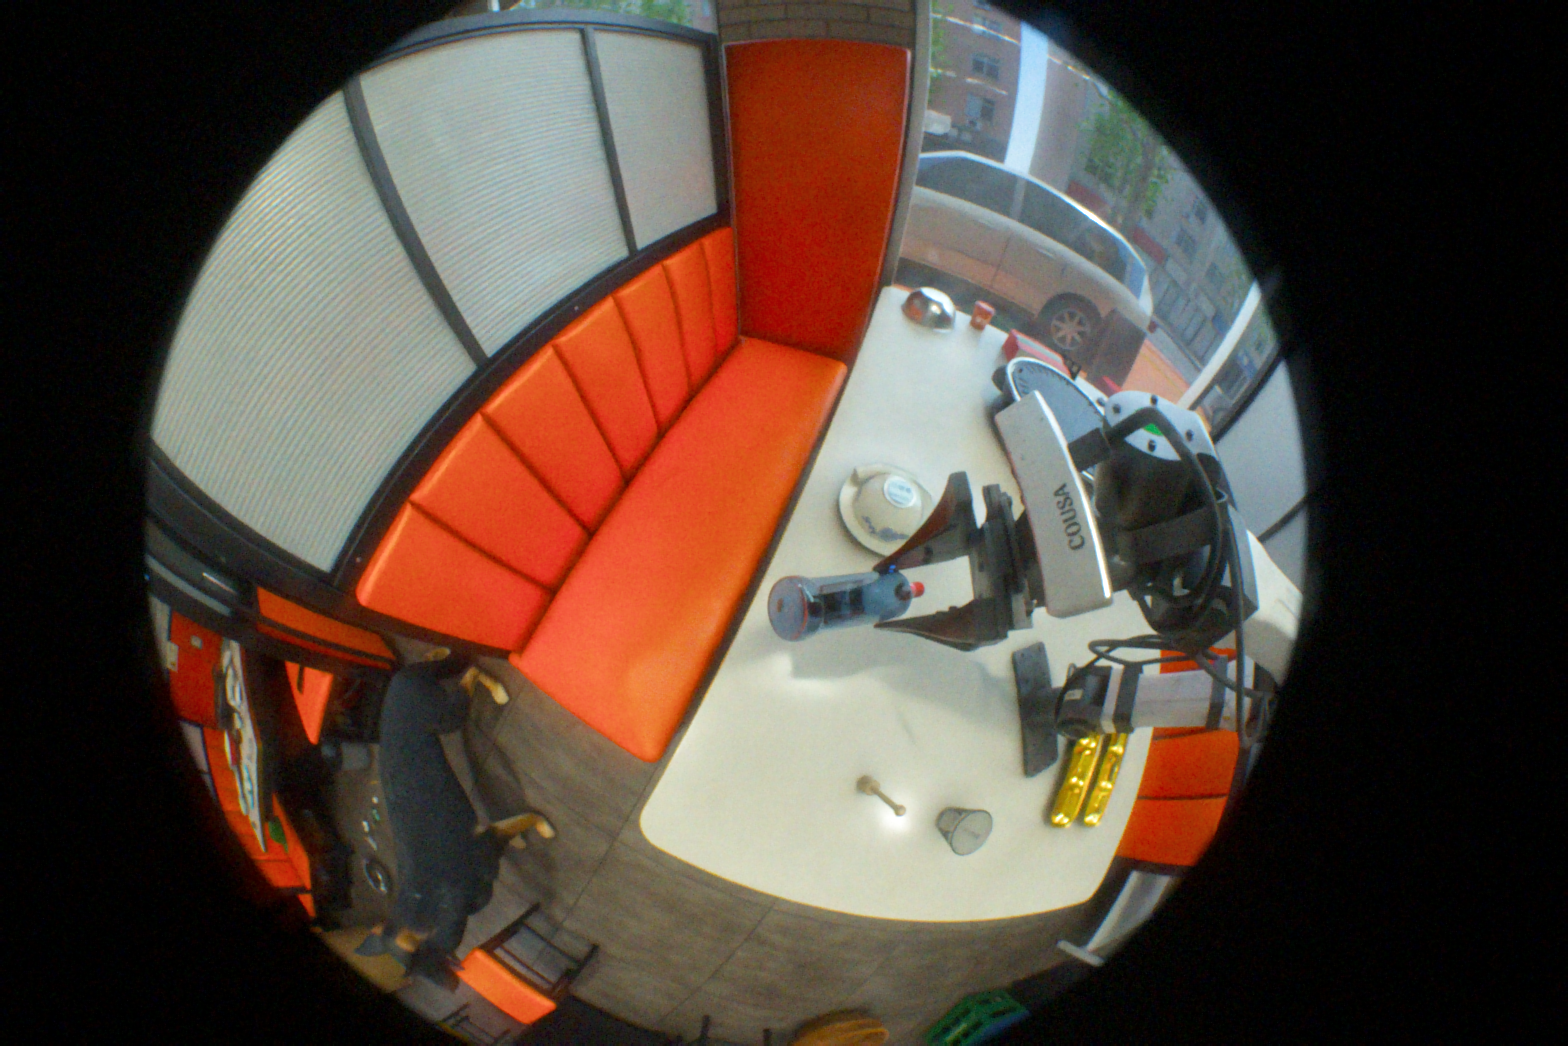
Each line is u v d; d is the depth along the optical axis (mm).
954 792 276
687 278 726
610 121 307
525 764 904
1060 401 431
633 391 748
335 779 669
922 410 560
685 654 671
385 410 300
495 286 372
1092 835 155
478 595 523
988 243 1559
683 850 277
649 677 646
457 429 418
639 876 710
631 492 870
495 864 465
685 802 308
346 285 162
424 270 249
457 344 366
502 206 293
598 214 453
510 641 655
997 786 265
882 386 593
